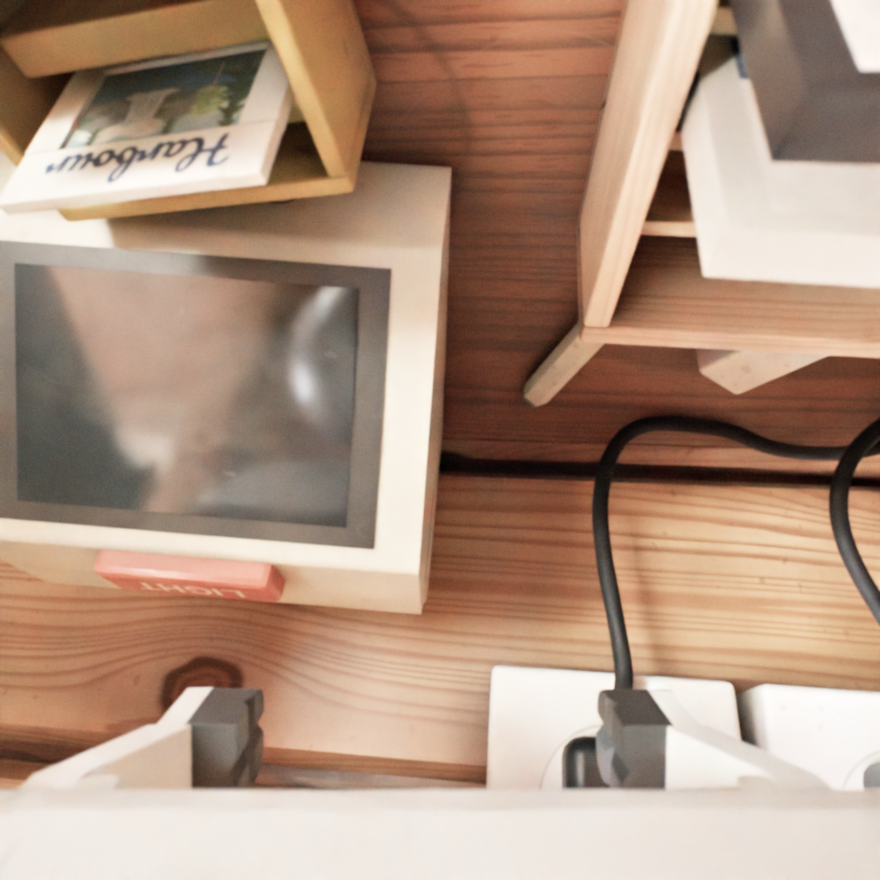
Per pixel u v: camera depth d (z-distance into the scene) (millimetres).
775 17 72
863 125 67
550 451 302
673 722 114
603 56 130
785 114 69
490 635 259
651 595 261
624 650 206
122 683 263
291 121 124
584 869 66
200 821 73
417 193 149
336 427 145
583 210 156
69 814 74
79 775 94
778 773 96
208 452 147
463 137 149
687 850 69
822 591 256
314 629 267
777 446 249
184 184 100
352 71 122
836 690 210
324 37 108
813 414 242
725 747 105
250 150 100
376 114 145
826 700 208
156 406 146
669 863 67
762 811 76
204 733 112
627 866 67
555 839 71
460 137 149
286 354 143
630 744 113
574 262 182
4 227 143
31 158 112
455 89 139
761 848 70
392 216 145
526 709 214
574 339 200
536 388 225
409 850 69
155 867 66
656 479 294
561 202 163
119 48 114
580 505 284
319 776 254
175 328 144
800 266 85
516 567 272
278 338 143
